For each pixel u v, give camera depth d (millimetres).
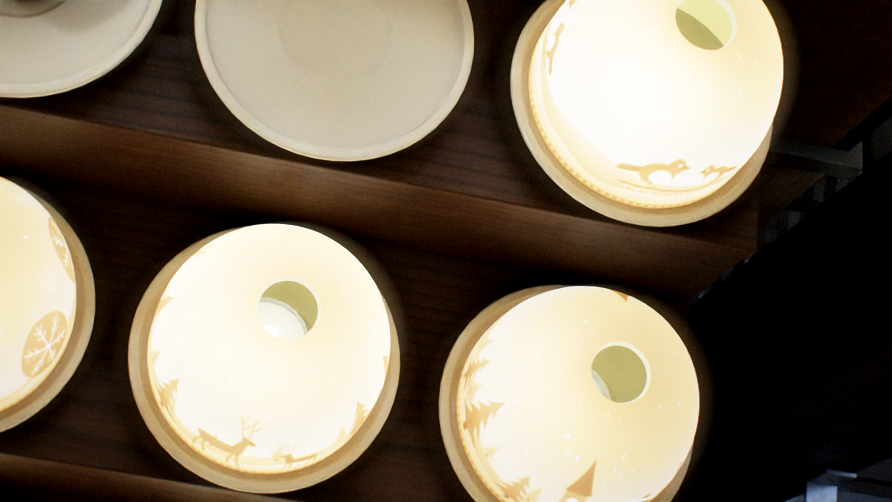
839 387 821
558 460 641
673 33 611
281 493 679
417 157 663
